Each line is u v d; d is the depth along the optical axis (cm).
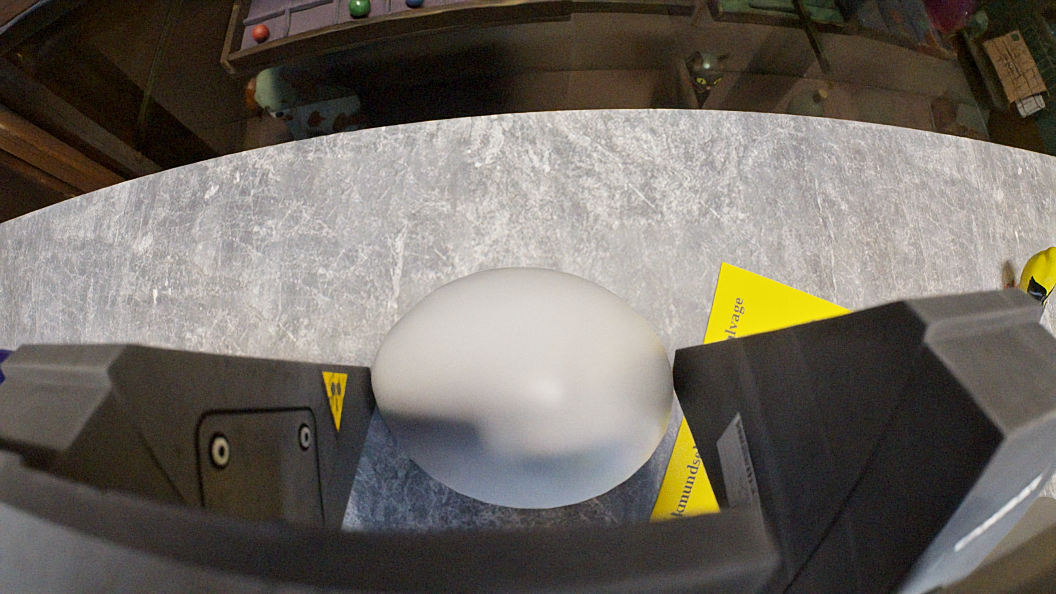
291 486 7.6
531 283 11.7
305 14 35.7
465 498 15.9
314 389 9.2
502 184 17.6
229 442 5.9
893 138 18.4
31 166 26.2
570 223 17.4
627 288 17.1
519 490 10.8
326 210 17.4
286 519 7.2
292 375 8.3
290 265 17.0
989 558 13.8
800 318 16.9
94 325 16.5
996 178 18.4
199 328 16.6
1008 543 13.5
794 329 6.6
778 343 7.1
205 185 17.5
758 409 7.8
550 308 11.1
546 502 11.3
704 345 10.6
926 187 18.0
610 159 17.8
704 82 50.1
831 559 5.1
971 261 17.5
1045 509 13.6
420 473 16.0
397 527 15.6
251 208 17.4
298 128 53.3
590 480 10.9
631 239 17.3
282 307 16.8
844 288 17.2
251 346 16.5
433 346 11.0
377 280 17.0
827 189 17.8
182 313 16.7
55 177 29.4
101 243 17.1
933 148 18.4
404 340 11.6
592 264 17.2
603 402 10.5
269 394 7.3
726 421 9.3
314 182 17.6
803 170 17.9
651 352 11.6
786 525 6.5
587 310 11.3
